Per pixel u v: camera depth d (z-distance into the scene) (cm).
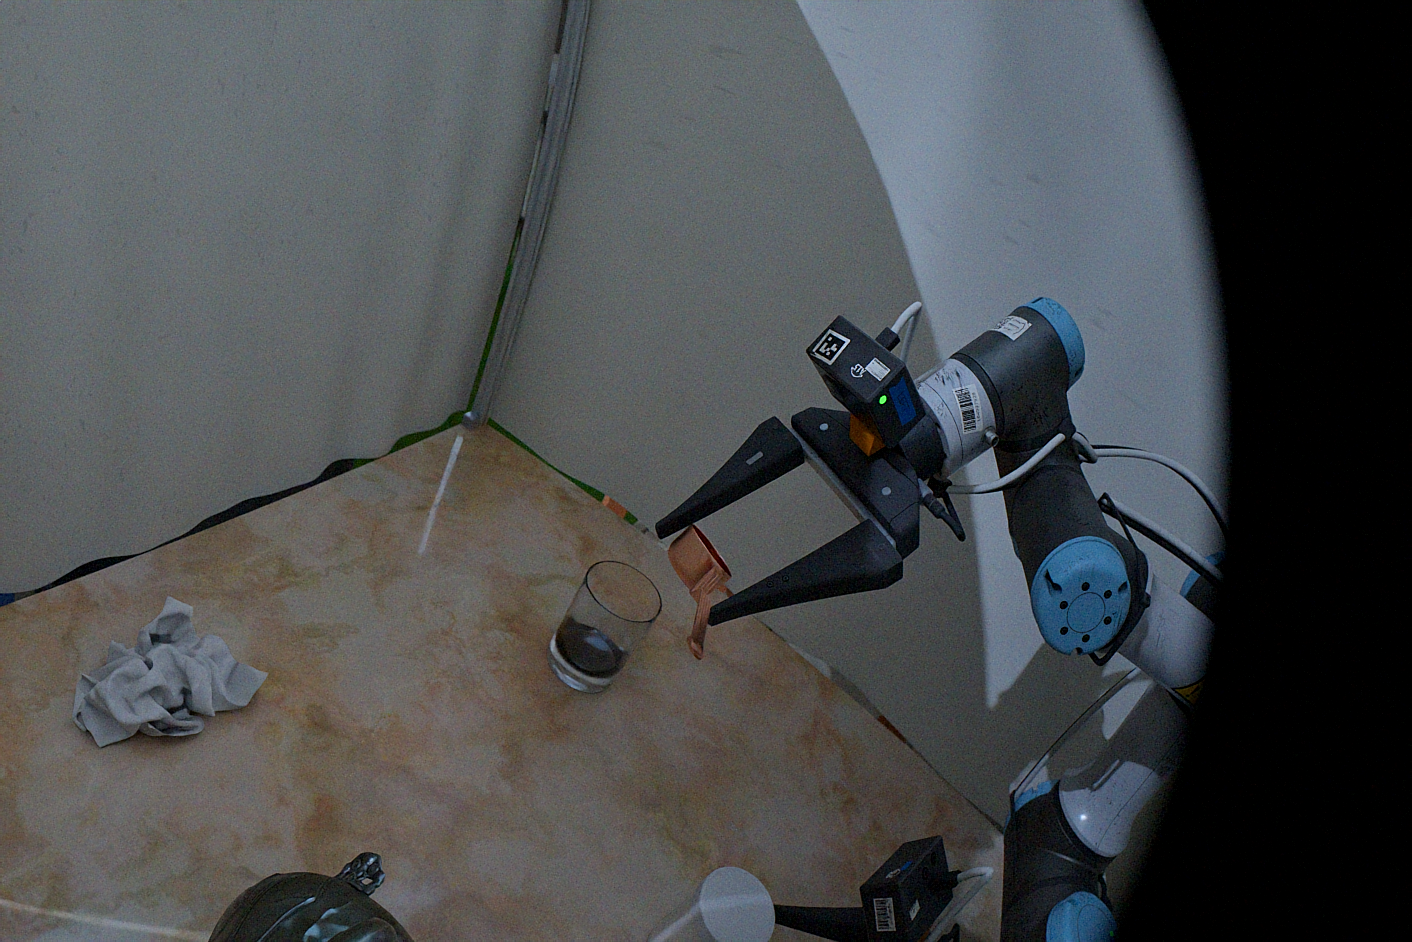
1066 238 32.9
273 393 83.2
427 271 83.7
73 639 74.0
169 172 61.2
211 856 55.5
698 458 76.6
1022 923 22.6
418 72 69.7
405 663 70.6
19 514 73.3
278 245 72.6
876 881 26.2
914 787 48.8
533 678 67.9
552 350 92.5
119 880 54.0
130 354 69.7
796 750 56.2
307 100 65.1
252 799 59.5
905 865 25.4
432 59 69.5
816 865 45.8
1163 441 25.7
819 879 44.7
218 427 81.1
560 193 84.8
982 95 36.5
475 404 103.2
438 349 95.2
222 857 55.4
